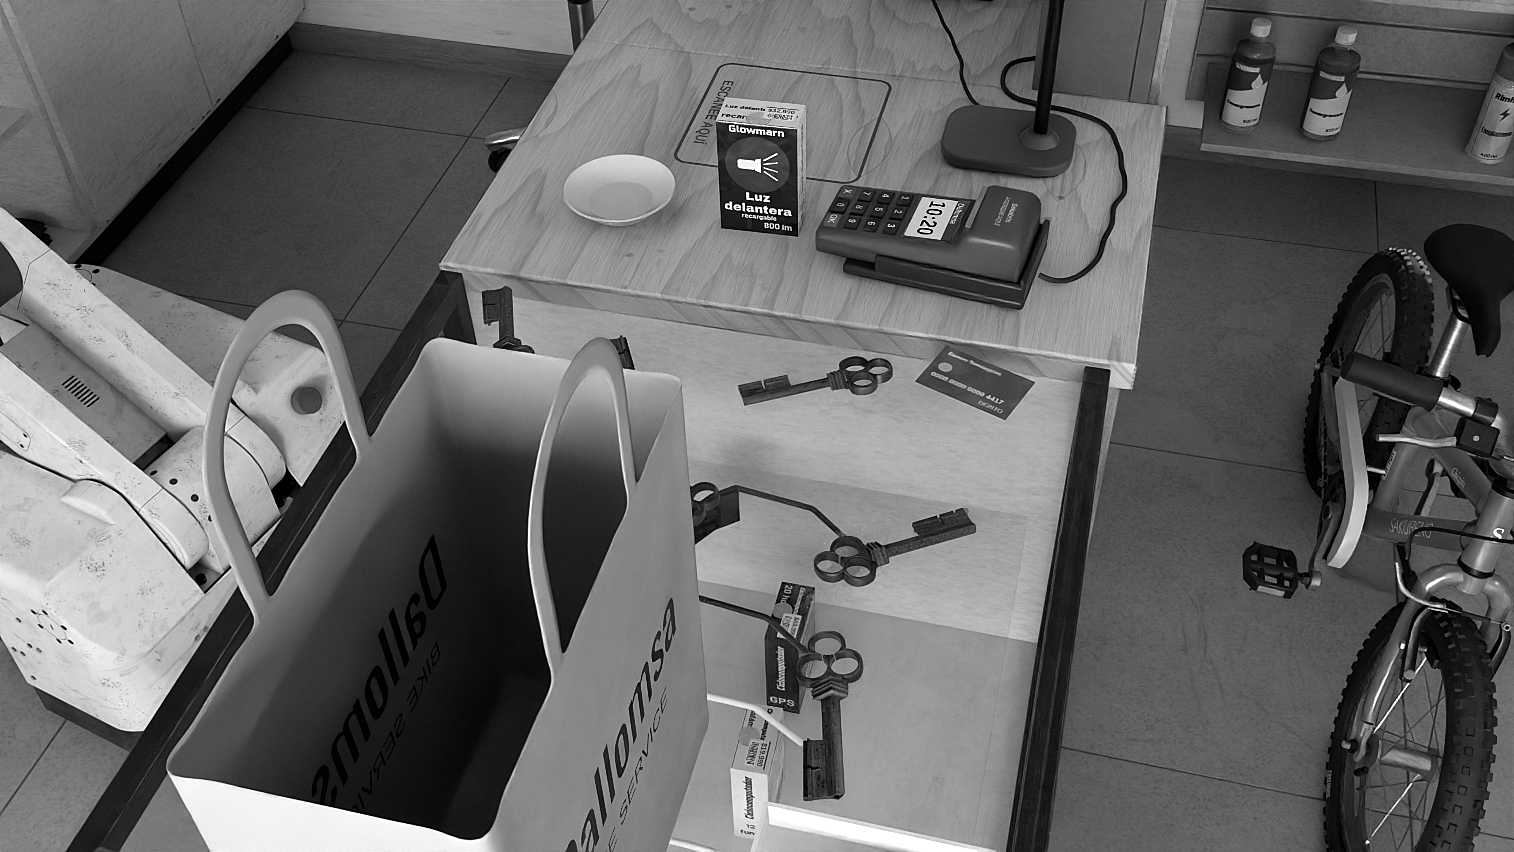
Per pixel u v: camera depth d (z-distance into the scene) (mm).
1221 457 2473
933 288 1350
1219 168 3045
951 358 1295
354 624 805
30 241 2002
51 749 2126
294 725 757
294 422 2120
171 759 654
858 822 952
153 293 2242
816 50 1660
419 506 863
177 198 3055
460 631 957
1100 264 1383
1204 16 2847
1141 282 1363
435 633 917
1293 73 2869
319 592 760
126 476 1940
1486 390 2570
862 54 1651
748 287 1371
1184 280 2797
